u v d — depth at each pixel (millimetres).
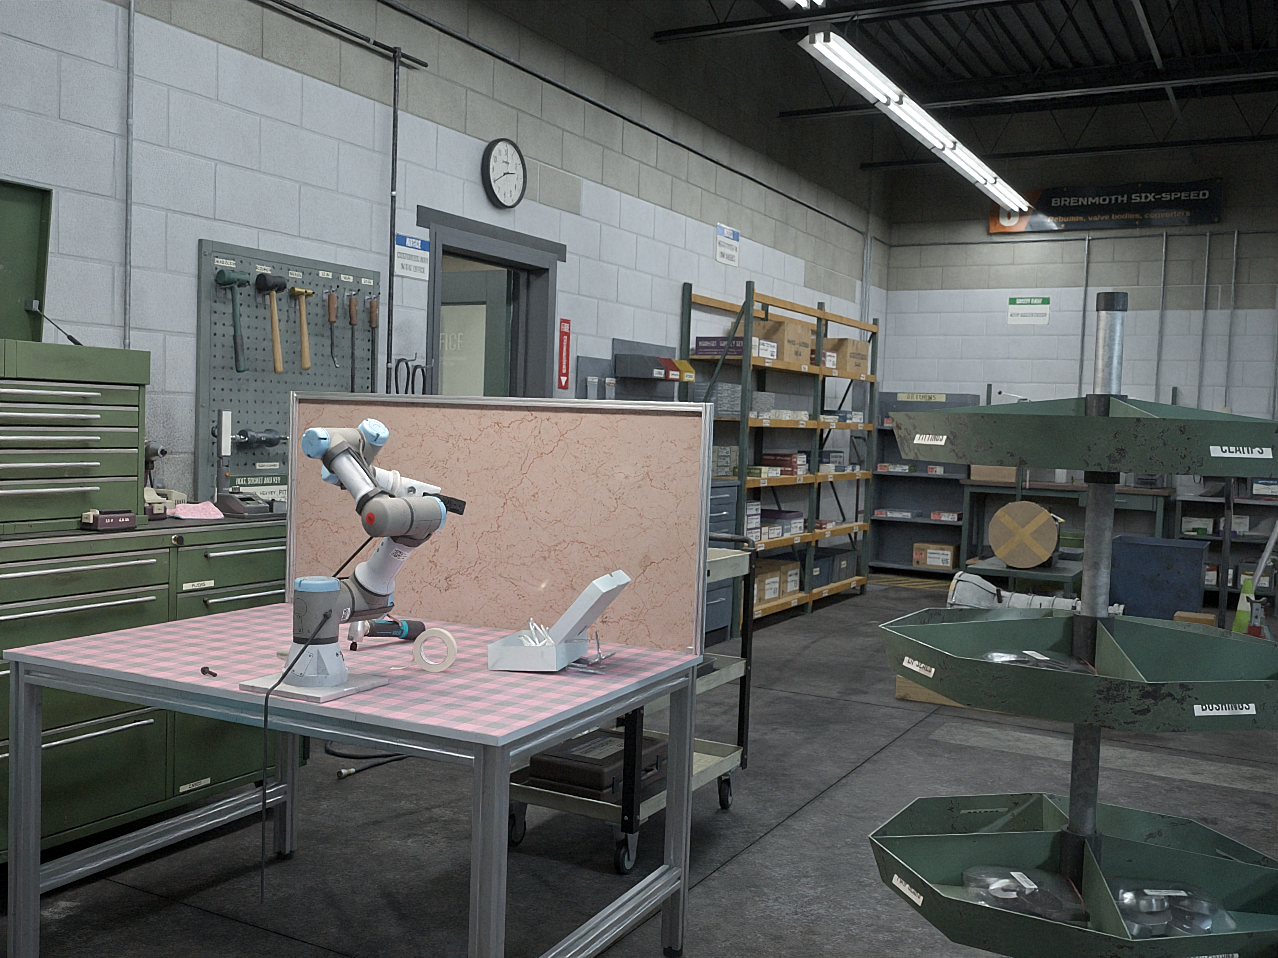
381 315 5033
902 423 2215
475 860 2164
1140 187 9916
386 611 2547
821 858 3653
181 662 2633
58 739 3103
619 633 3039
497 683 2541
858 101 10044
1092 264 10182
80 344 3469
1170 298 9904
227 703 2413
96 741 3203
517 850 3627
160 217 4043
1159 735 5321
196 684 2436
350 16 4772
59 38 3683
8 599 2959
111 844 2953
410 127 5125
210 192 4219
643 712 3406
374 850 3583
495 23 5606
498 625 3196
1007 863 2263
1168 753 5022
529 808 4019
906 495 10985
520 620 3166
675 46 7167
